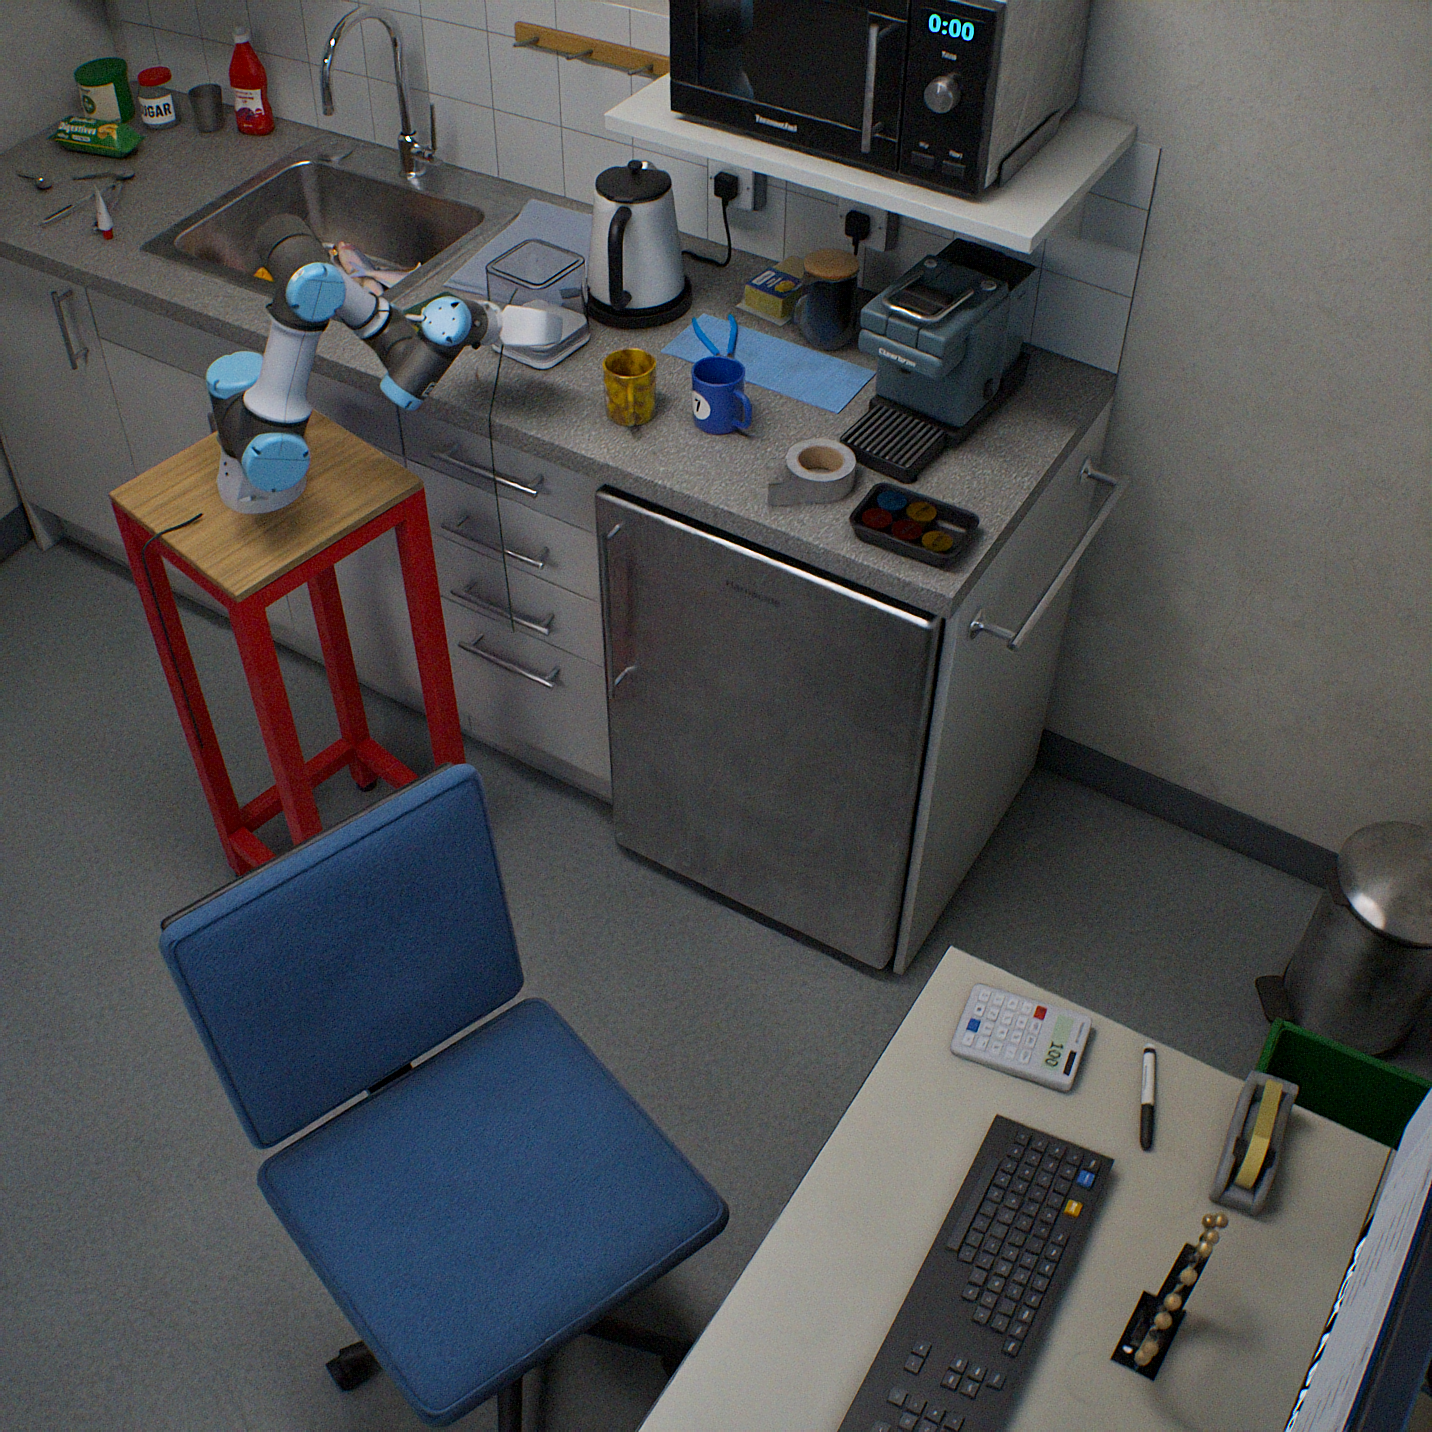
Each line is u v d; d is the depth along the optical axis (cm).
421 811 187.6
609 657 250.2
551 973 277.9
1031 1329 157.2
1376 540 240.2
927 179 199.8
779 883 273.0
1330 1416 115.7
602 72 259.8
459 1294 190.1
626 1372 229.0
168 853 294.3
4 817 299.3
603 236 244.4
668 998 274.8
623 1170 201.2
